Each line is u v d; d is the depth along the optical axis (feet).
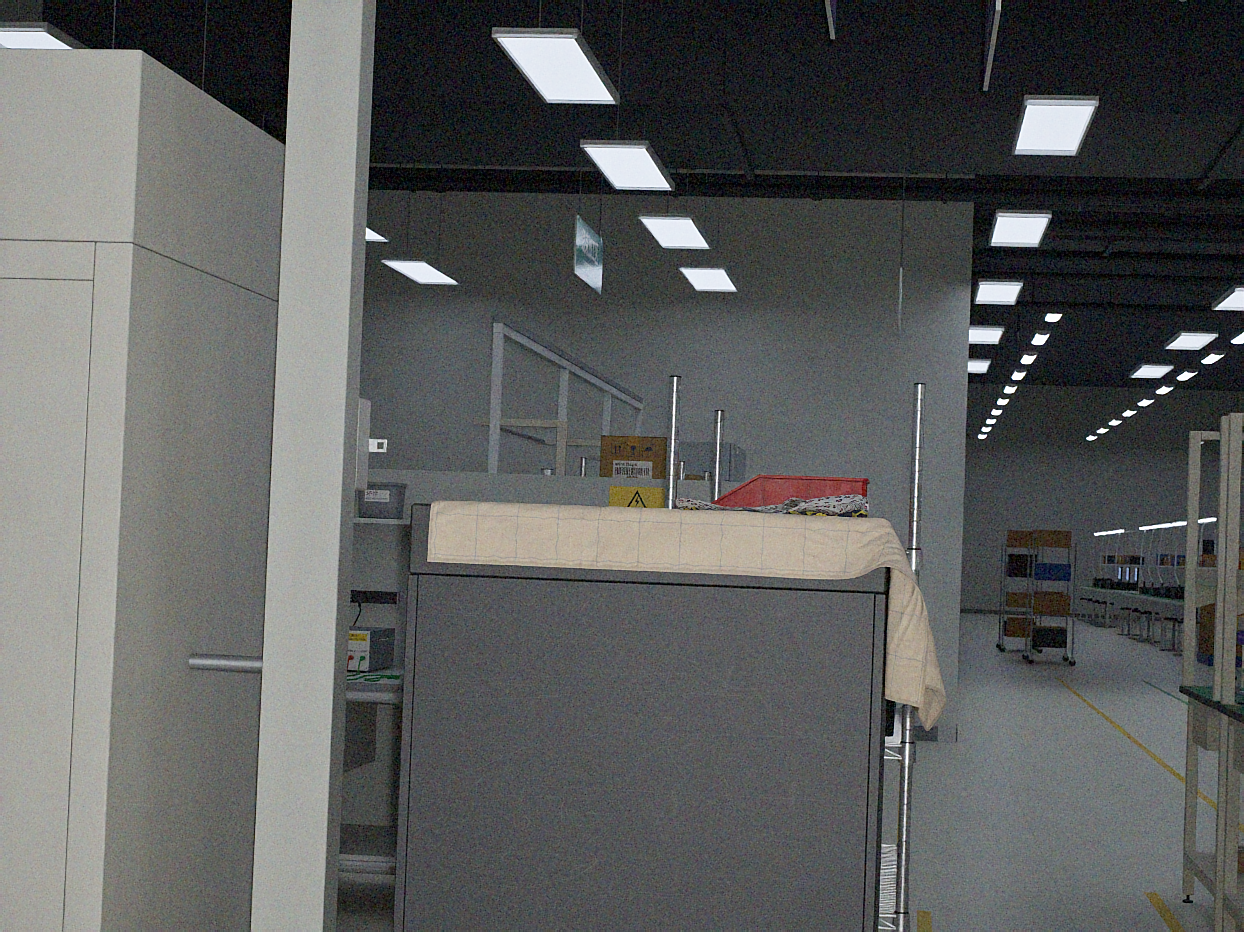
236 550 11.571
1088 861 32.172
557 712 9.620
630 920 9.549
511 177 51.016
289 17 36.772
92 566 9.852
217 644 11.306
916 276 52.800
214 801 11.347
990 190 47.664
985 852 32.719
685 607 9.573
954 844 33.498
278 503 10.489
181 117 10.480
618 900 9.558
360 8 10.536
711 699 9.545
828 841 9.464
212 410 11.095
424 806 9.671
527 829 9.615
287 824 10.424
